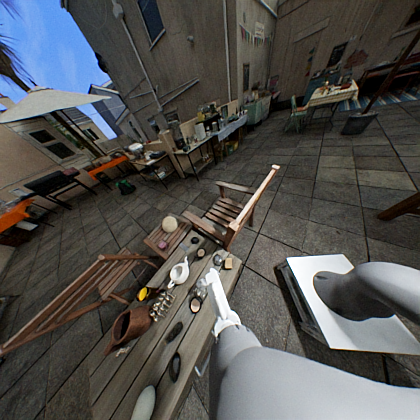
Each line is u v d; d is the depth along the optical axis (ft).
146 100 19.317
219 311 0.641
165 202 7.530
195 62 11.535
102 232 7.000
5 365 3.404
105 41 15.673
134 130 30.020
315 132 9.048
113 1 11.556
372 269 1.255
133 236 5.991
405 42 9.960
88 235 7.176
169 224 3.554
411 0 8.863
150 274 4.236
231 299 3.110
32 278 5.745
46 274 5.685
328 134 8.257
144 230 6.110
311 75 13.928
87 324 3.606
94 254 5.797
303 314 2.316
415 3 8.859
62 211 11.437
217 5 8.298
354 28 10.711
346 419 0.227
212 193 6.866
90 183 14.358
